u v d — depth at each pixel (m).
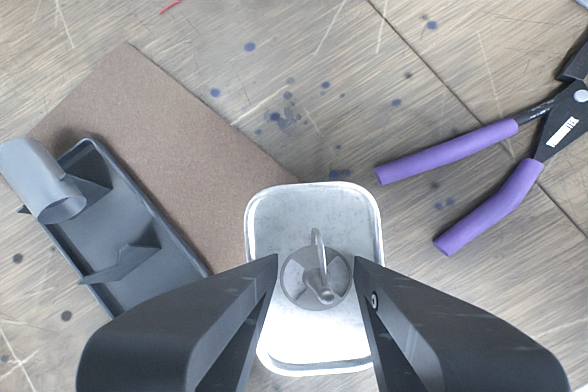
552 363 0.066
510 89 0.313
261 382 0.306
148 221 0.329
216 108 0.344
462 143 0.296
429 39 0.328
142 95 0.351
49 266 0.344
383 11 0.337
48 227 0.330
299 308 0.146
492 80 0.316
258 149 0.330
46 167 0.284
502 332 0.076
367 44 0.335
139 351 0.071
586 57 0.296
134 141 0.346
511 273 0.294
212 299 0.093
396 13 0.335
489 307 0.293
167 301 0.091
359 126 0.325
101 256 0.330
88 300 0.334
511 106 0.311
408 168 0.299
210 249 0.323
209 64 0.351
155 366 0.069
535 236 0.295
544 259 0.292
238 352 0.111
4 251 0.351
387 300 0.099
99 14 0.374
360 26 0.338
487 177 0.306
